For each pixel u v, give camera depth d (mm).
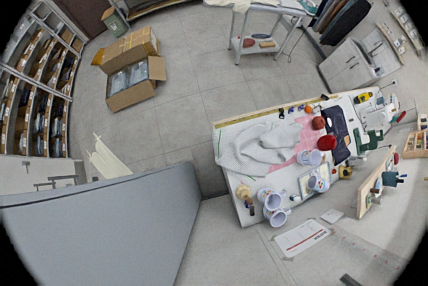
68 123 1442
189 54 1551
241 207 605
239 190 597
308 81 1517
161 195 497
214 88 1484
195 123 1432
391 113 376
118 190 265
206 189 1347
